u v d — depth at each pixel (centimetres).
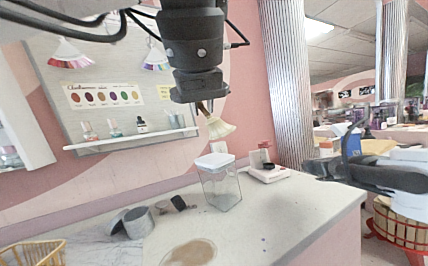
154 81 50.6
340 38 79.8
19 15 6.6
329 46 75.8
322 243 33.6
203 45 16.5
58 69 39.6
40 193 41.3
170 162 57.2
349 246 41.0
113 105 45.9
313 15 67.7
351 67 88.3
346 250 40.3
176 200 40.3
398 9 120.3
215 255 27.1
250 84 71.3
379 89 108.0
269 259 25.0
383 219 75.4
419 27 140.8
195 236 32.3
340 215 33.8
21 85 37.8
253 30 69.2
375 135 94.4
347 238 39.9
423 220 15.8
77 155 42.9
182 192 53.9
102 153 45.6
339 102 85.7
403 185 15.3
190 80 21.9
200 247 29.1
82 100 42.4
